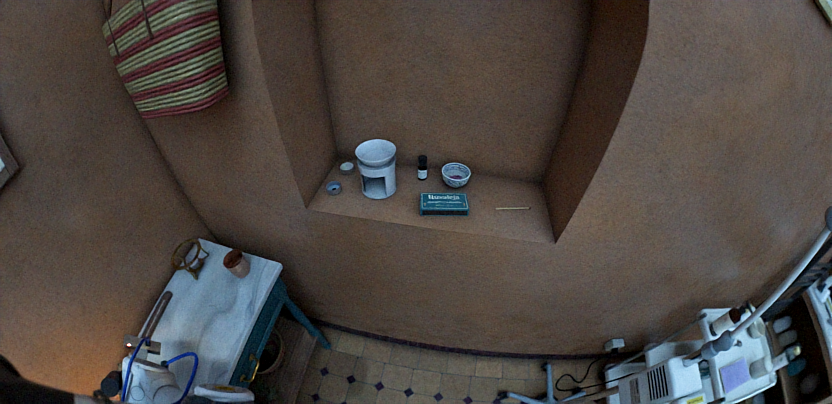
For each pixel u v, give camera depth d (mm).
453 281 731
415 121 651
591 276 612
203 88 319
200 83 310
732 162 287
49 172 234
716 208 367
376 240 659
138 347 256
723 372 373
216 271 697
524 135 615
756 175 273
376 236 647
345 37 522
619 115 327
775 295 160
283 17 386
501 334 980
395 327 1110
